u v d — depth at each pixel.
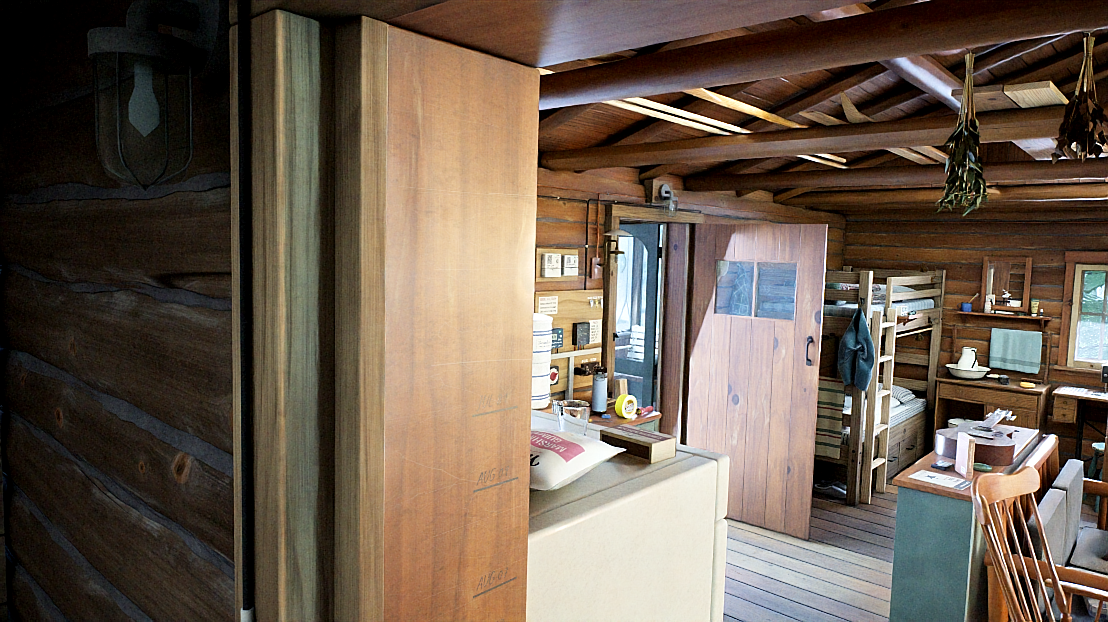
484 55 0.621
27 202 1.184
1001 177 3.714
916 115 4.676
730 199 5.345
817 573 4.042
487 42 0.596
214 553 0.749
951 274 6.486
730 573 4.006
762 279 5.675
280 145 0.511
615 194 4.261
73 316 1.019
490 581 0.676
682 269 4.985
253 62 0.524
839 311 5.208
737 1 0.482
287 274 0.522
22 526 1.280
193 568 0.787
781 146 2.967
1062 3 1.260
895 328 5.328
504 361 0.668
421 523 0.608
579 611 0.988
